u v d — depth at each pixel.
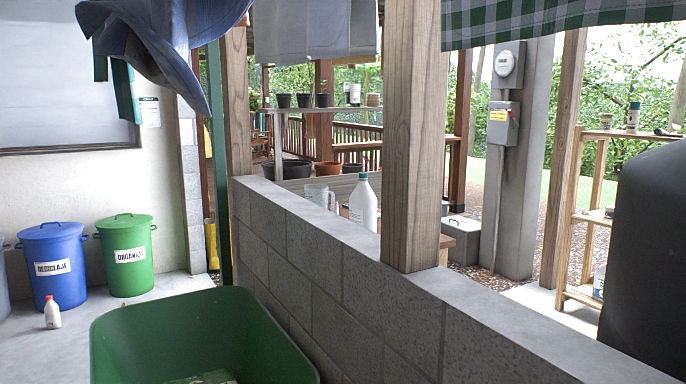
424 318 0.916
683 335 0.698
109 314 1.682
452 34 0.541
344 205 2.135
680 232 0.701
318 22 0.728
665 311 0.733
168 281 3.332
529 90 3.034
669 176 0.765
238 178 2.068
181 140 3.207
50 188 3.013
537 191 3.237
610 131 2.593
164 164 3.349
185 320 1.776
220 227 2.069
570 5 0.401
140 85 3.167
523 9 0.460
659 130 2.311
